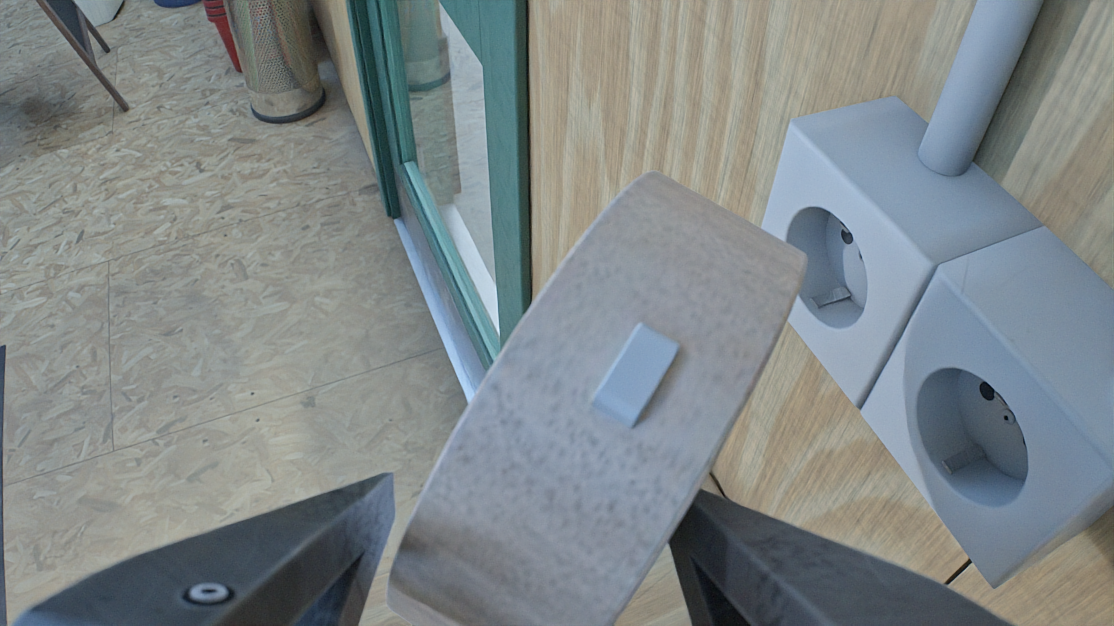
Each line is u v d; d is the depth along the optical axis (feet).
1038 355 0.563
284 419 4.876
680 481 0.361
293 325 5.407
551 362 0.375
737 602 0.340
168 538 4.267
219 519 4.376
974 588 0.898
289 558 0.297
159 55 7.925
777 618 0.295
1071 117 0.608
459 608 0.401
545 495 0.367
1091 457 0.517
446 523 0.382
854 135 0.746
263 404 4.945
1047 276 0.623
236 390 5.008
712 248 0.427
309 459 4.689
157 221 6.099
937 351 0.649
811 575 0.298
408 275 5.777
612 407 0.355
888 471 1.010
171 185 6.415
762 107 1.043
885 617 0.255
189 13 8.592
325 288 5.658
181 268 5.745
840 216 0.723
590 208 1.803
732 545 0.348
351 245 5.973
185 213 6.173
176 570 0.268
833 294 0.827
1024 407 0.569
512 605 0.384
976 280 0.616
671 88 1.268
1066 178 0.632
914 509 0.977
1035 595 0.798
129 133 6.933
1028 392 0.561
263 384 5.052
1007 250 0.643
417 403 5.009
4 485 4.395
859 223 0.699
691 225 0.438
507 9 1.819
